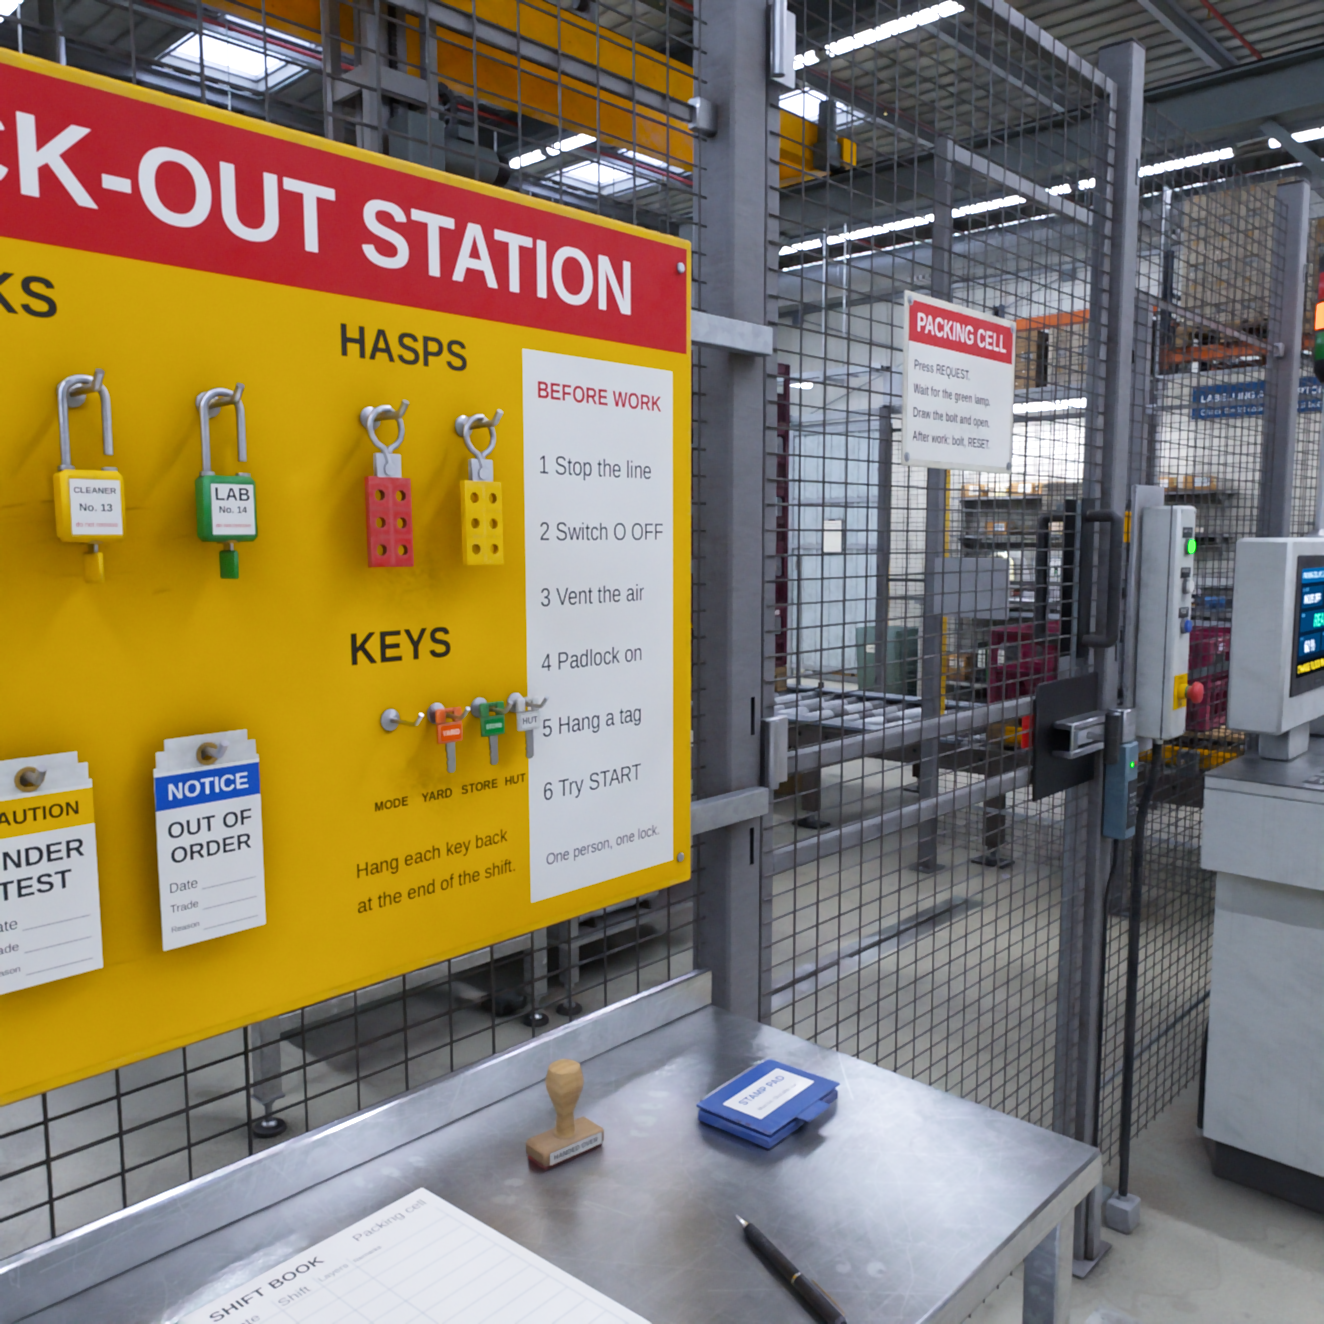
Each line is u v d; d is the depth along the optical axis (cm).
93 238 72.6
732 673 127.9
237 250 79.5
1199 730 440.6
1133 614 214.1
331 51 530.0
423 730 94.0
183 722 79.2
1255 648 230.3
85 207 72.1
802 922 413.9
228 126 78.3
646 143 697.5
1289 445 278.0
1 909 69.9
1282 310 275.9
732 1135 95.7
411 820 93.8
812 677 1126.4
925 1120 98.0
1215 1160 249.0
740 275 123.8
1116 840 209.7
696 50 123.6
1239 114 567.3
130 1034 78.1
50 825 71.6
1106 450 202.3
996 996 346.8
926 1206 85.5
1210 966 370.5
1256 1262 219.4
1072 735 190.3
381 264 87.8
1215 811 230.6
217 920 80.2
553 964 373.8
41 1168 253.4
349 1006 280.6
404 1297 73.7
